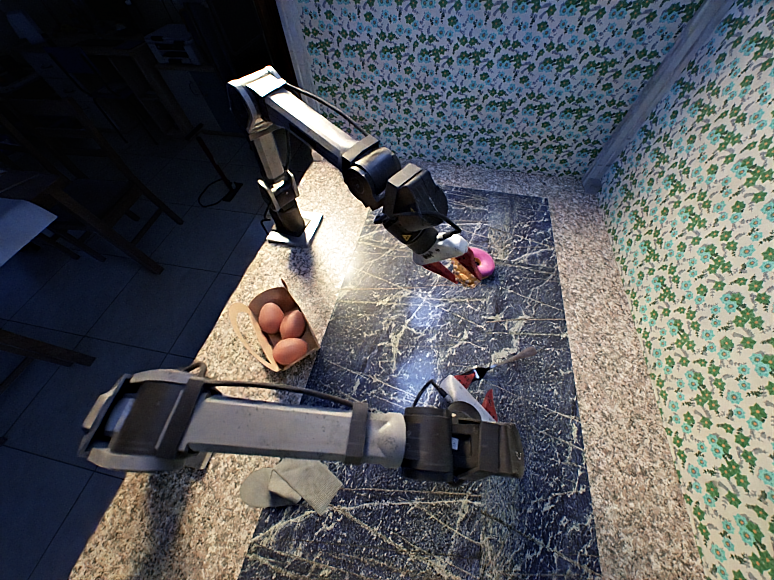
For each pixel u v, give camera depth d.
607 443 0.530
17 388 1.454
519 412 0.561
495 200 0.906
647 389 0.583
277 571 0.437
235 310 0.558
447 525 0.466
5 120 1.487
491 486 0.495
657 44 0.638
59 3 2.383
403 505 0.482
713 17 0.564
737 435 0.421
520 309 0.688
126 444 0.220
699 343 0.503
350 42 0.759
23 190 1.196
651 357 0.601
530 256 0.779
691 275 0.541
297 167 2.482
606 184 0.873
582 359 0.620
